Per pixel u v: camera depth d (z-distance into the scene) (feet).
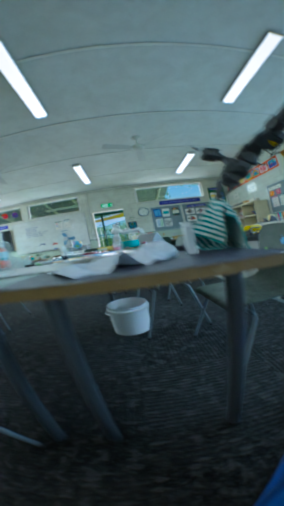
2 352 1.181
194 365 2.515
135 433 1.396
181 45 3.504
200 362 2.564
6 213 17.582
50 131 7.735
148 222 19.486
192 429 1.360
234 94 5.867
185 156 12.991
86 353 3.264
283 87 5.208
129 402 1.902
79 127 7.879
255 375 2.000
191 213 19.506
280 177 11.476
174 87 5.671
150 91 5.859
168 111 7.346
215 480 0.733
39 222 19.081
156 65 4.427
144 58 4.069
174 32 2.993
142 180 17.970
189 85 5.556
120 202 19.246
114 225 13.330
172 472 0.882
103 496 0.665
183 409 1.674
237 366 1.239
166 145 11.047
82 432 1.431
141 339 3.626
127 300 4.621
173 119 8.096
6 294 0.921
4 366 1.176
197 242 1.801
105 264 1.283
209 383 2.053
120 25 2.676
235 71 4.619
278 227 2.706
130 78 5.016
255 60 3.806
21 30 2.282
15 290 0.922
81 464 1.007
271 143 1.254
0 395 2.013
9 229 19.057
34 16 1.942
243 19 2.268
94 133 8.661
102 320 4.941
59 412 1.750
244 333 1.215
